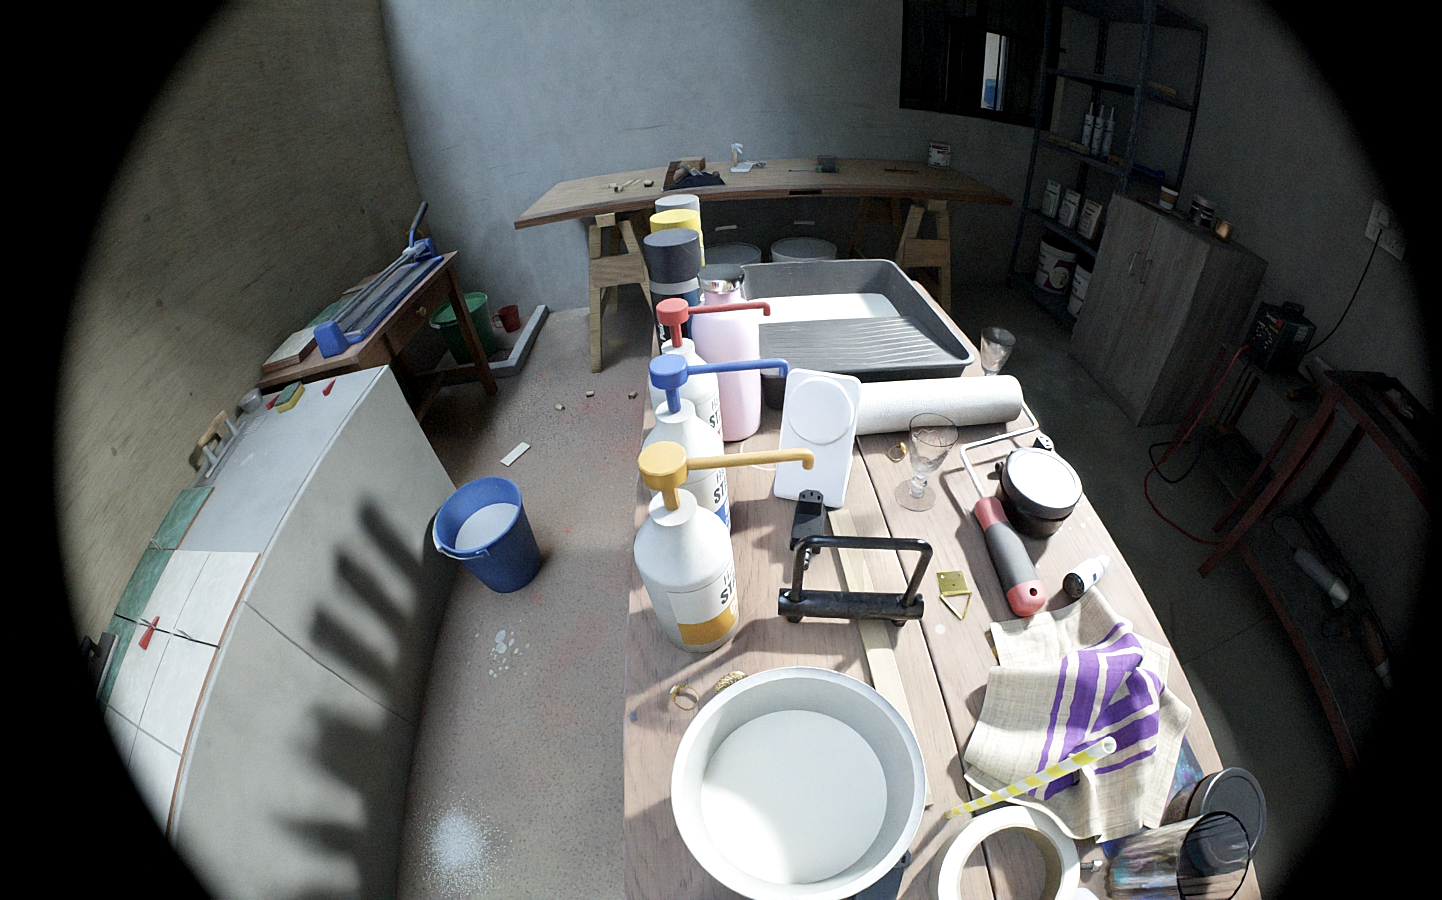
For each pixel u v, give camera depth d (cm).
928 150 210.8
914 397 51.8
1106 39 153.4
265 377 102.6
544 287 245.0
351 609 81.5
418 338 205.3
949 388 52.3
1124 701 27.5
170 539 58.7
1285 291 106.4
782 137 204.6
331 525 79.5
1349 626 62.9
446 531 117.2
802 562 33.2
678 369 32.8
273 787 44.7
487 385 195.5
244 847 32.0
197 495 69.2
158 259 57.3
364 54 124.9
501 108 176.1
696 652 37.3
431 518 121.1
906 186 163.3
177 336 68.8
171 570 52.8
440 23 138.8
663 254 48.7
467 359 215.5
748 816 23.0
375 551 93.8
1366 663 55.0
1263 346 100.1
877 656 35.7
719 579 31.2
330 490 80.4
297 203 112.0
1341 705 51.6
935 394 52.0
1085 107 187.0
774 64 179.2
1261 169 99.9
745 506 48.5
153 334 59.9
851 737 26.2
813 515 44.8
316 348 111.0
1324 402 64.7
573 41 160.7
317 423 87.4
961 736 30.5
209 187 70.0
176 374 69.6
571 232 226.3
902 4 158.0
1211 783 18.9
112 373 46.8
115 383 48.1
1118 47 148.9
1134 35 134.6
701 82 182.8
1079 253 218.4
